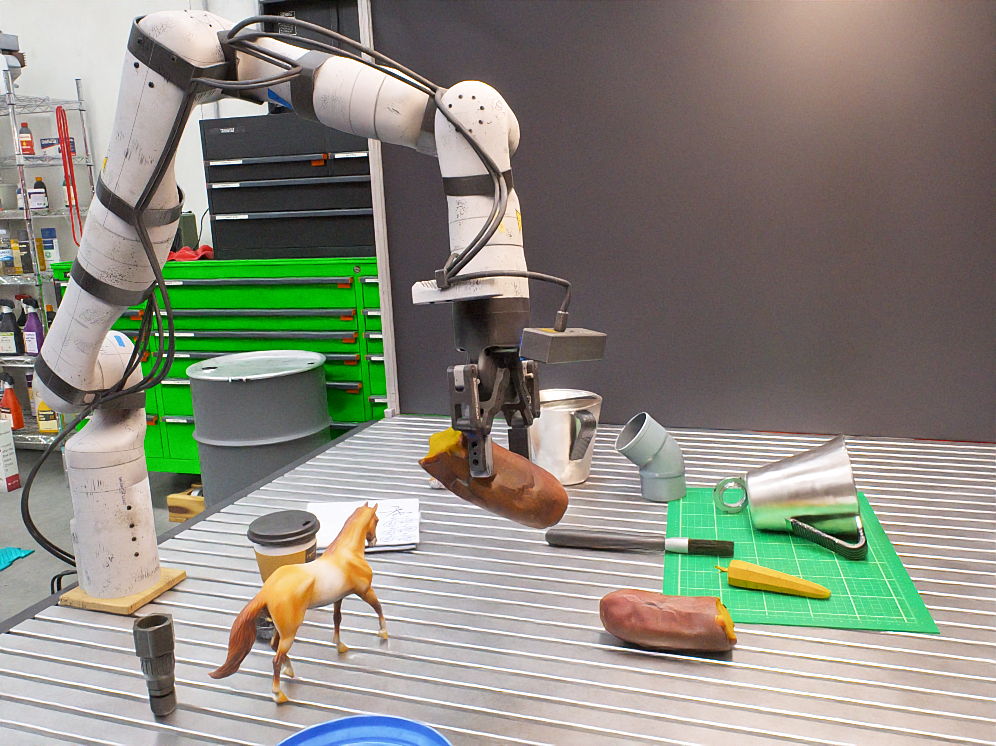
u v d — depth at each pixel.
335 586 0.932
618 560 1.200
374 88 0.846
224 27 0.909
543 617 1.053
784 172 1.647
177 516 3.686
